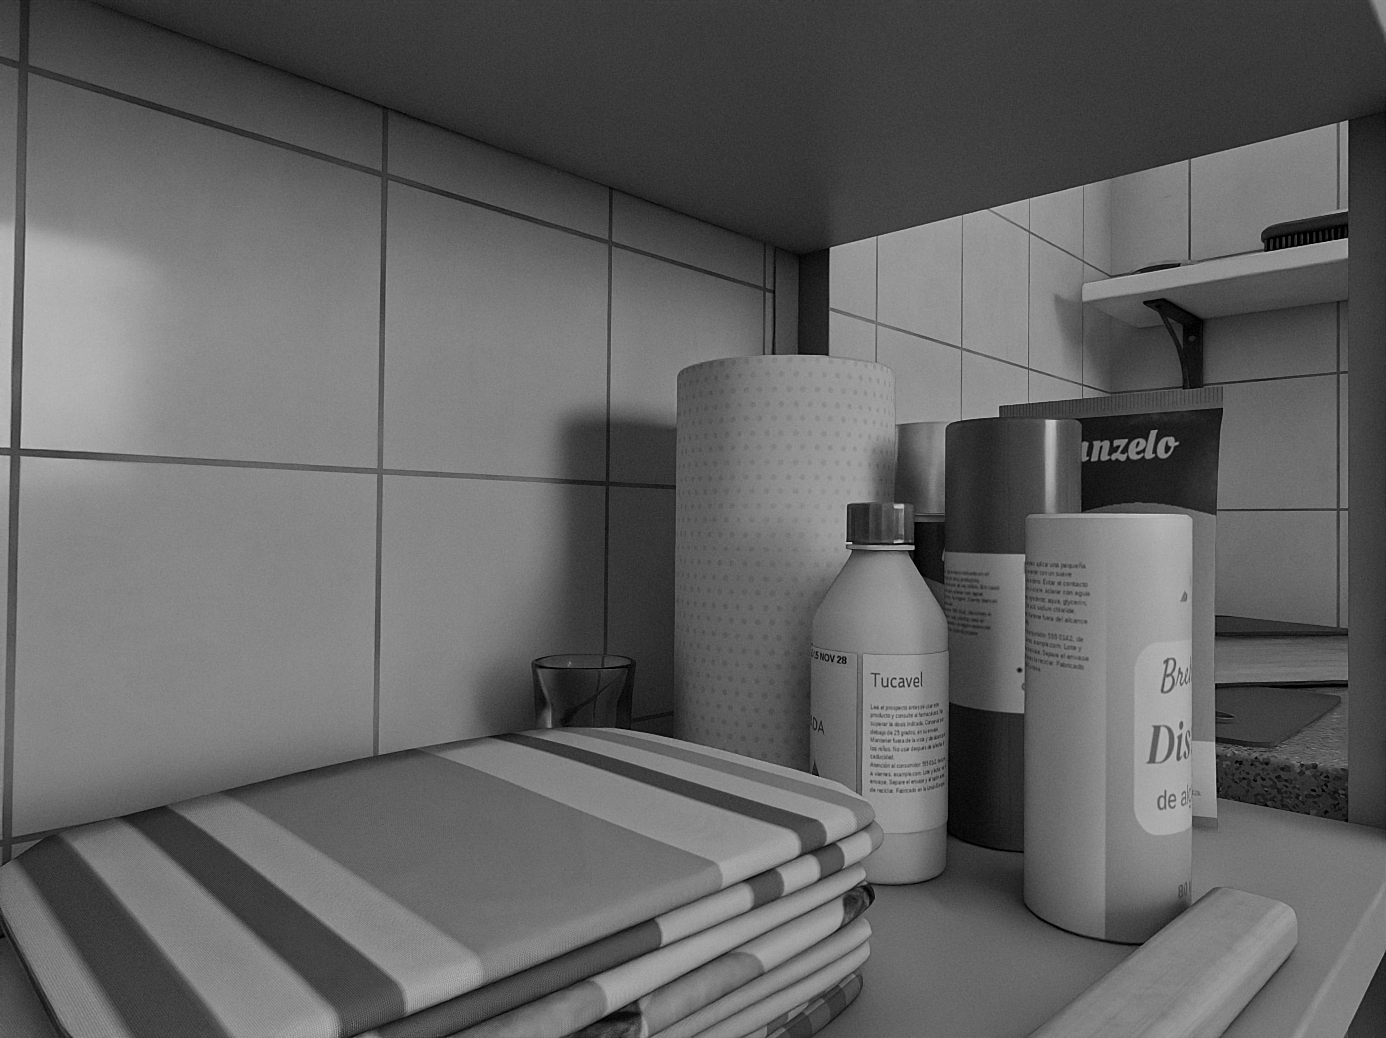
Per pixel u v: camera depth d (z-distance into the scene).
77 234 0.372
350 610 0.454
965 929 0.332
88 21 0.375
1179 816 0.325
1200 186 1.114
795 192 0.574
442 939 0.184
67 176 0.370
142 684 0.388
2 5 0.355
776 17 0.377
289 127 0.433
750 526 0.450
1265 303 1.025
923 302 0.848
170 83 0.397
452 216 0.495
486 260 0.511
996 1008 0.278
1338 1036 0.305
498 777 0.293
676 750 0.330
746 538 0.451
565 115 0.469
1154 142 0.494
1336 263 0.870
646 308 0.598
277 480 0.429
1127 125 0.474
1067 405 0.502
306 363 0.439
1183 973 0.263
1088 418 0.494
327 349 0.446
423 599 0.482
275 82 0.429
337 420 0.449
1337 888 0.374
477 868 0.220
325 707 0.445
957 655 0.431
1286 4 0.364
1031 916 0.344
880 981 0.294
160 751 0.393
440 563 0.490
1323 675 0.751
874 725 0.372
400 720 0.473
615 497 0.578
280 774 0.429
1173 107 0.453
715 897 0.222
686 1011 0.207
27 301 0.360
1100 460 0.486
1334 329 1.017
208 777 0.407
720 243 0.649
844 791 0.284
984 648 0.419
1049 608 0.338
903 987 0.290
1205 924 0.296
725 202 0.593
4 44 0.355
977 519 0.422
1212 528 0.451
